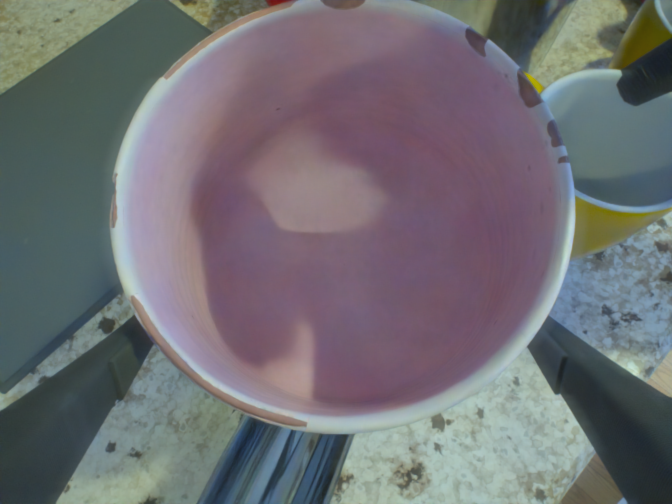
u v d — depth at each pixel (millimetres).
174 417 285
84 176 349
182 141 115
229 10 419
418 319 161
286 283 167
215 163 141
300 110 148
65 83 385
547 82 376
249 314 160
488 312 130
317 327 163
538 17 299
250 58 112
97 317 311
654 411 70
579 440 273
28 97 381
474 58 102
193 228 142
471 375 85
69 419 74
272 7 102
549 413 279
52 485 70
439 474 268
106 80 385
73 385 79
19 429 68
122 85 383
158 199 111
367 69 126
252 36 106
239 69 114
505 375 289
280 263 169
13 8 428
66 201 341
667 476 61
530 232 106
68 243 328
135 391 292
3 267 322
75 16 422
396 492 265
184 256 133
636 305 303
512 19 293
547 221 96
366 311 164
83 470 275
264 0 423
